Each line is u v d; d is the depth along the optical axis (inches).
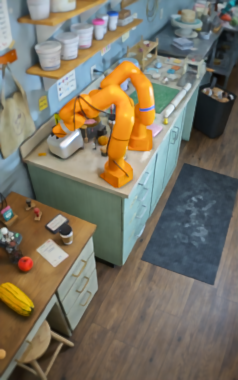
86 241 61.47
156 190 95.84
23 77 61.91
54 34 65.87
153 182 87.29
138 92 59.31
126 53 105.77
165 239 97.91
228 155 127.41
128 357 73.23
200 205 107.97
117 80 59.34
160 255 93.91
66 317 67.35
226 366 71.44
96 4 61.62
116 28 80.33
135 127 70.16
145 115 62.97
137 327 78.69
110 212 70.99
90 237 62.86
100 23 69.90
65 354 73.21
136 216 81.01
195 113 134.89
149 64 107.12
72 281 62.55
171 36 124.23
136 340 76.29
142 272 90.02
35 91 67.38
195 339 76.48
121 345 75.31
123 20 80.57
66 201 75.79
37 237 61.64
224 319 80.16
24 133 67.06
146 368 71.39
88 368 71.06
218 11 159.37
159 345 75.44
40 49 57.27
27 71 61.47
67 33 64.03
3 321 49.46
